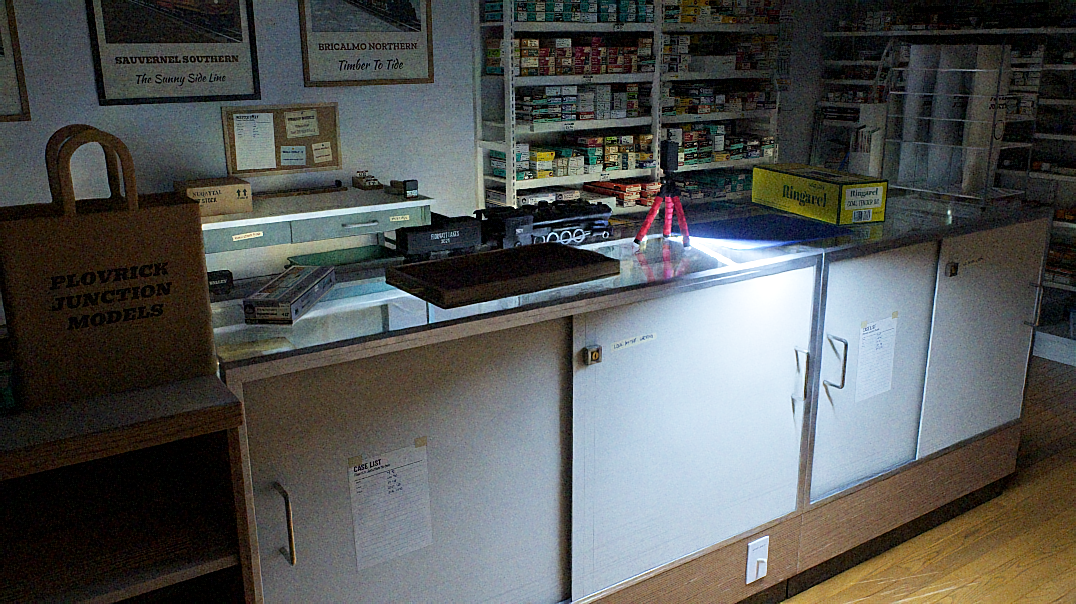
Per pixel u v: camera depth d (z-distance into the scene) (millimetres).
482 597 1785
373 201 3342
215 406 1288
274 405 1452
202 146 3372
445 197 3991
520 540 1808
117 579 1330
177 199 1458
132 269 1315
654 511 1982
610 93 4031
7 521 1432
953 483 2680
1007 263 2579
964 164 2634
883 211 2400
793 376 2149
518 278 1726
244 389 1418
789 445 2200
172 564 1368
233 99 3382
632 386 1861
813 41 5074
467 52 3895
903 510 2557
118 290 1311
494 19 3764
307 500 1523
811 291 2116
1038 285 2653
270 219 3065
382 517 1613
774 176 2592
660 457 1955
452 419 1651
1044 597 2383
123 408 1284
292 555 1464
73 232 1261
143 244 1316
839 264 2181
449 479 1677
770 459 2170
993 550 2605
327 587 1582
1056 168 4126
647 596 2029
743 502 2149
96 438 1201
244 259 3554
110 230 1287
